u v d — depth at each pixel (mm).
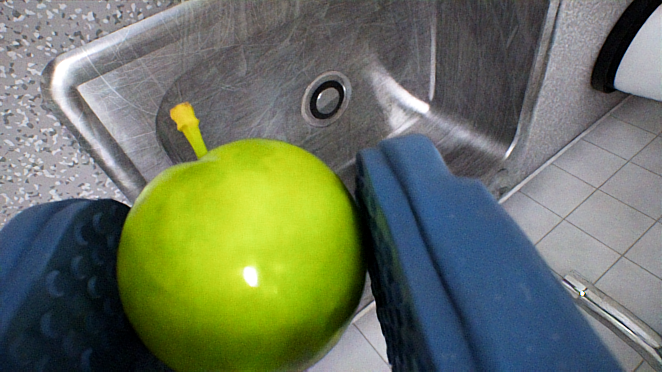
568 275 352
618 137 797
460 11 577
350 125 641
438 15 612
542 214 706
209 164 51
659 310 569
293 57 507
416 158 51
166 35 239
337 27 522
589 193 720
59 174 249
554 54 558
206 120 482
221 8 249
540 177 762
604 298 335
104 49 223
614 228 666
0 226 246
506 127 636
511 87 585
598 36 613
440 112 721
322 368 591
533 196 735
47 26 206
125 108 249
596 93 744
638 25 610
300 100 552
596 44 624
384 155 54
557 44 548
